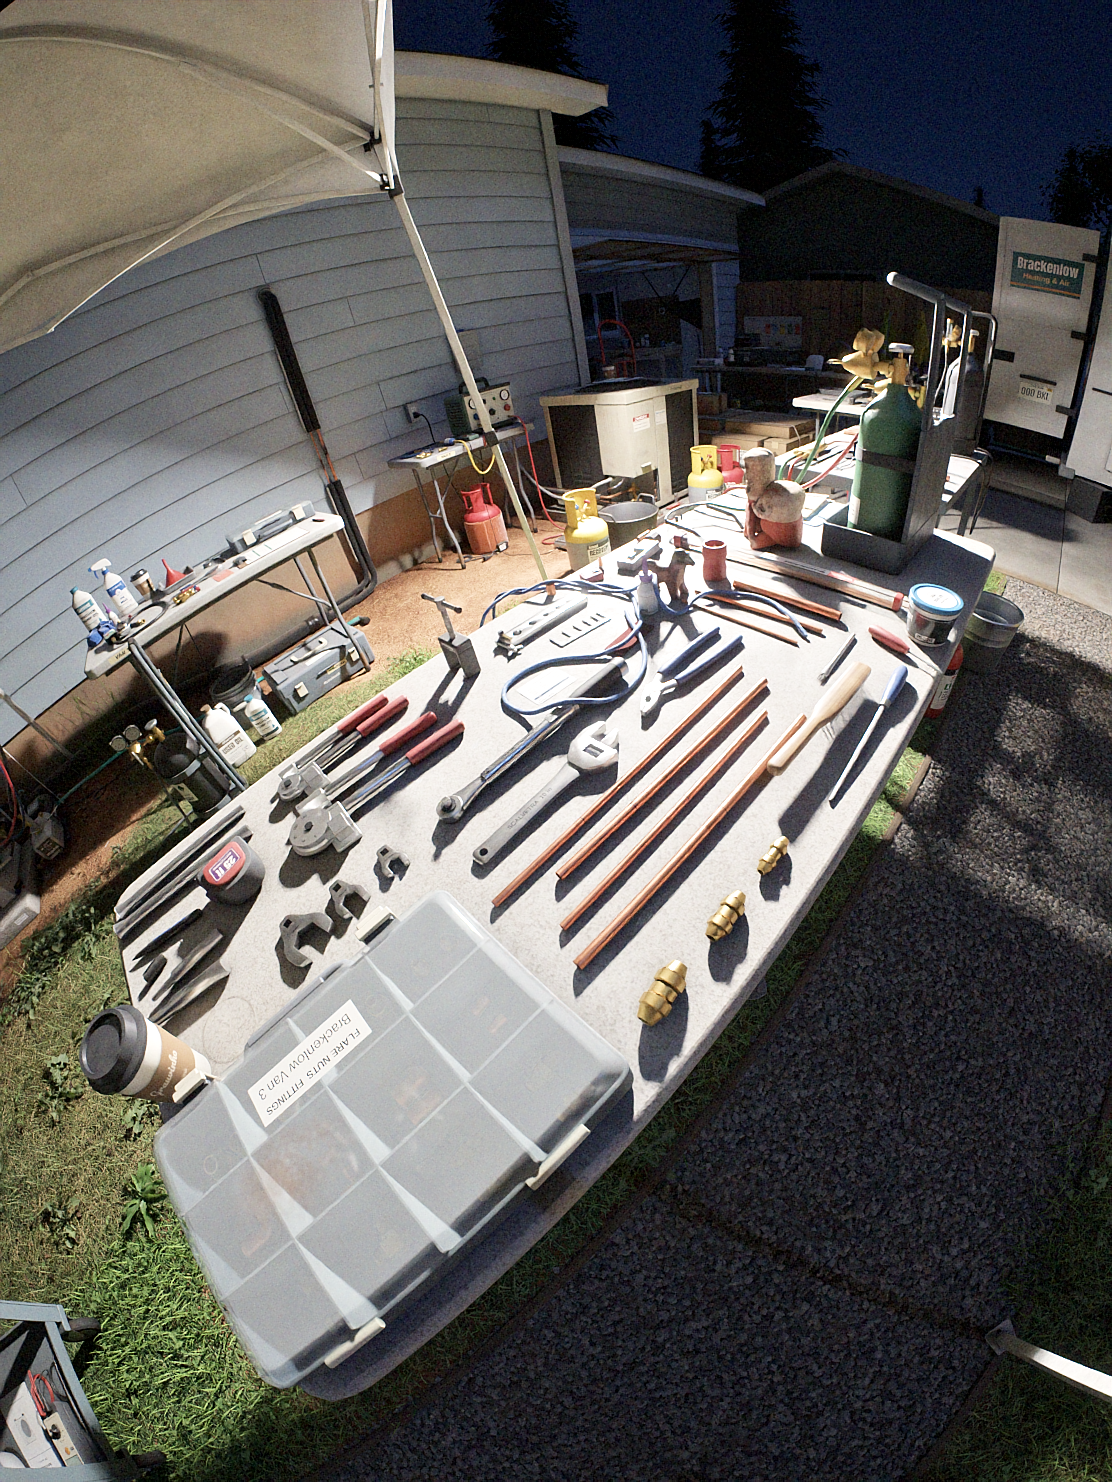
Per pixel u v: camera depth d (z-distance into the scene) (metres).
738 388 6.455
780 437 3.029
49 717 1.812
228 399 1.853
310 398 2.126
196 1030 0.443
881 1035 0.992
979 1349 0.487
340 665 2.223
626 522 2.535
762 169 13.264
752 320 5.529
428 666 0.875
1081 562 2.414
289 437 2.193
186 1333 0.567
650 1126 0.940
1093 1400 0.304
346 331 2.090
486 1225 0.283
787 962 1.153
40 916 1.470
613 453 2.765
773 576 0.955
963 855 1.268
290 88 0.546
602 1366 0.603
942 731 1.588
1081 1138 0.711
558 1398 0.561
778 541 1.014
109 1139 0.884
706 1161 0.876
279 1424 0.455
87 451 1.468
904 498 0.844
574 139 9.575
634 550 1.065
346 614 2.830
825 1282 0.667
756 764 0.608
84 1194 0.760
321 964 0.496
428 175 1.798
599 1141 0.360
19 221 0.407
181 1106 0.381
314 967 0.494
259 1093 0.333
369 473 2.640
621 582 1.000
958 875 1.230
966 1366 0.470
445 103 1.531
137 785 1.953
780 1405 0.508
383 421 2.536
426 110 1.506
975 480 1.512
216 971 0.476
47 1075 0.998
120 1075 0.300
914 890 1.222
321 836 0.597
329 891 0.551
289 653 2.218
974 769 1.468
